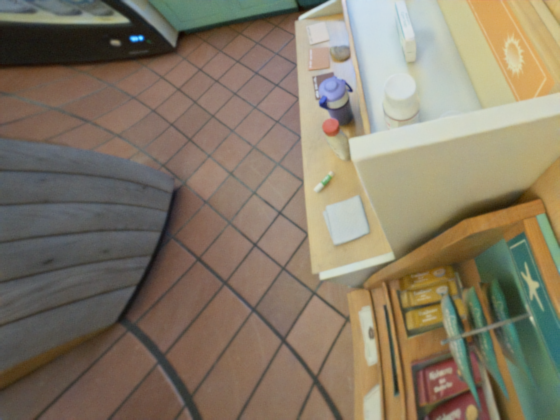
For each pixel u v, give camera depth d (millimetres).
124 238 1448
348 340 1410
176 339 1465
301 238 1657
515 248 424
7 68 2297
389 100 409
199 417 1366
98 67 2308
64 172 1312
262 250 1622
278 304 1487
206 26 2479
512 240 430
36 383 1491
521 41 300
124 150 1944
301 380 1360
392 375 798
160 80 2238
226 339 1439
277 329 1439
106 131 2023
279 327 1442
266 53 2358
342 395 1335
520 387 618
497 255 579
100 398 1436
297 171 1861
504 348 485
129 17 2022
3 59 2210
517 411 649
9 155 1235
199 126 2028
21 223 1241
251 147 1946
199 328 1467
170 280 1566
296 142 1964
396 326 705
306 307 1480
